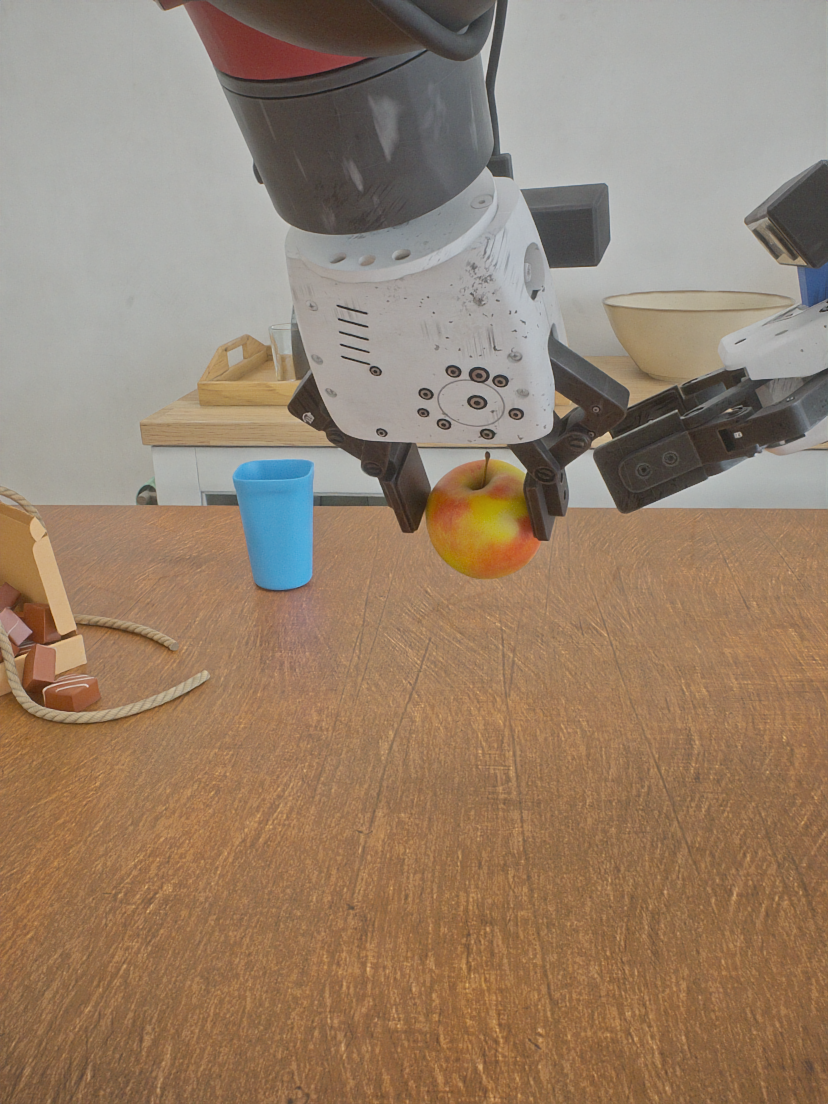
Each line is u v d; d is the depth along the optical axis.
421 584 0.791
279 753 0.555
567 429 0.397
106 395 1.576
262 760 0.548
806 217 0.343
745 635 0.686
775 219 0.346
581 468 1.068
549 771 0.531
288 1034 0.368
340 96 0.267
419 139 0.283
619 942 0.409
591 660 0.655
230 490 1.127
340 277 0.323
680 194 1.364
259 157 0.299
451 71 0.277
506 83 1.339
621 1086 0.343
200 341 1.524
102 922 0.428
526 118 1.352
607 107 1.335
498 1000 0.381
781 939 0.408
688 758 0.540
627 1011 0.374
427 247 0.317
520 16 1.307
